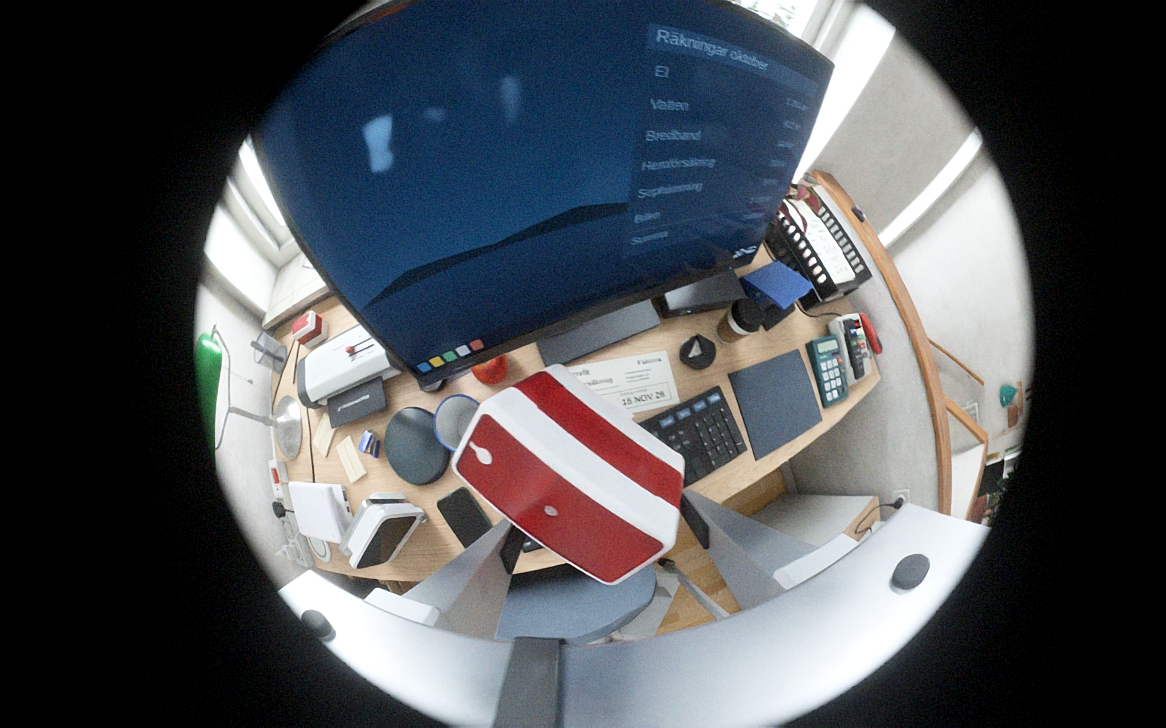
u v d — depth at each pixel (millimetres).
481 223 206
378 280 186
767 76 169
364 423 392
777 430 510
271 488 224
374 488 353
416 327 252
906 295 541
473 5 58
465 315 278
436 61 83
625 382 505
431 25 57
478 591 51
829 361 562
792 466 1139
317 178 88
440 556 337
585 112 165
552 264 285
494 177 179
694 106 189
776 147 264
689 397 513
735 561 58
